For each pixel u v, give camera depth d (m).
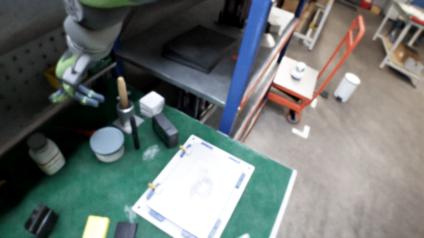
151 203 0.511
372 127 2.149
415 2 4.092
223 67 0.820
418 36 4.566
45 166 0.501
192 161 0.605
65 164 0.562
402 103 2.606
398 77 3.132
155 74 0.761
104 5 0.190
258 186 0.605
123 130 0.664
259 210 0.558
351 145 1.923
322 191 1.561
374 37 4.010
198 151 0.629
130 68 1.000
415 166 1.860
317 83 2.522
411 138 2.141
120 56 0.792
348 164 1.766
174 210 0.508
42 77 0.577
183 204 0.521
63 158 0.554
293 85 1.807
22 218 0.448
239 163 0.625
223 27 1.058
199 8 1.188
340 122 2.115
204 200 0.535
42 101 0.611
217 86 0.740
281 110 2.096
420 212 1.512
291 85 1.802
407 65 2.951
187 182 0.561
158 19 1.007
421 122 2.394
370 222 1.423
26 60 0.509
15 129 0.560
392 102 2.568
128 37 0.891
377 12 6.012
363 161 1.812
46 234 0.427
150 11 0.930
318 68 2.772
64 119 0.661
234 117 0.711
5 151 0.596
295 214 1.418
